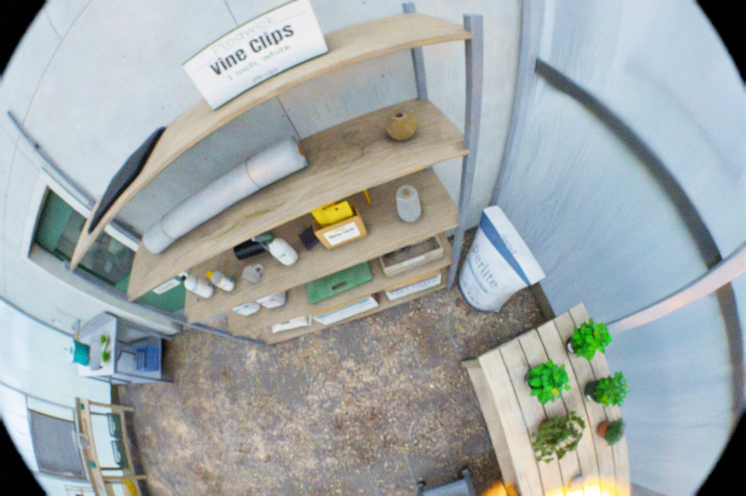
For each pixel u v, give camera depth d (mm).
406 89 870
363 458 1378
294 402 1695
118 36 264
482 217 1368
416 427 1427
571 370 758
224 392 1838
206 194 716
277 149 702
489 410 1198
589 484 418
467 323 1704
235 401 1778
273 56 384
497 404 801
